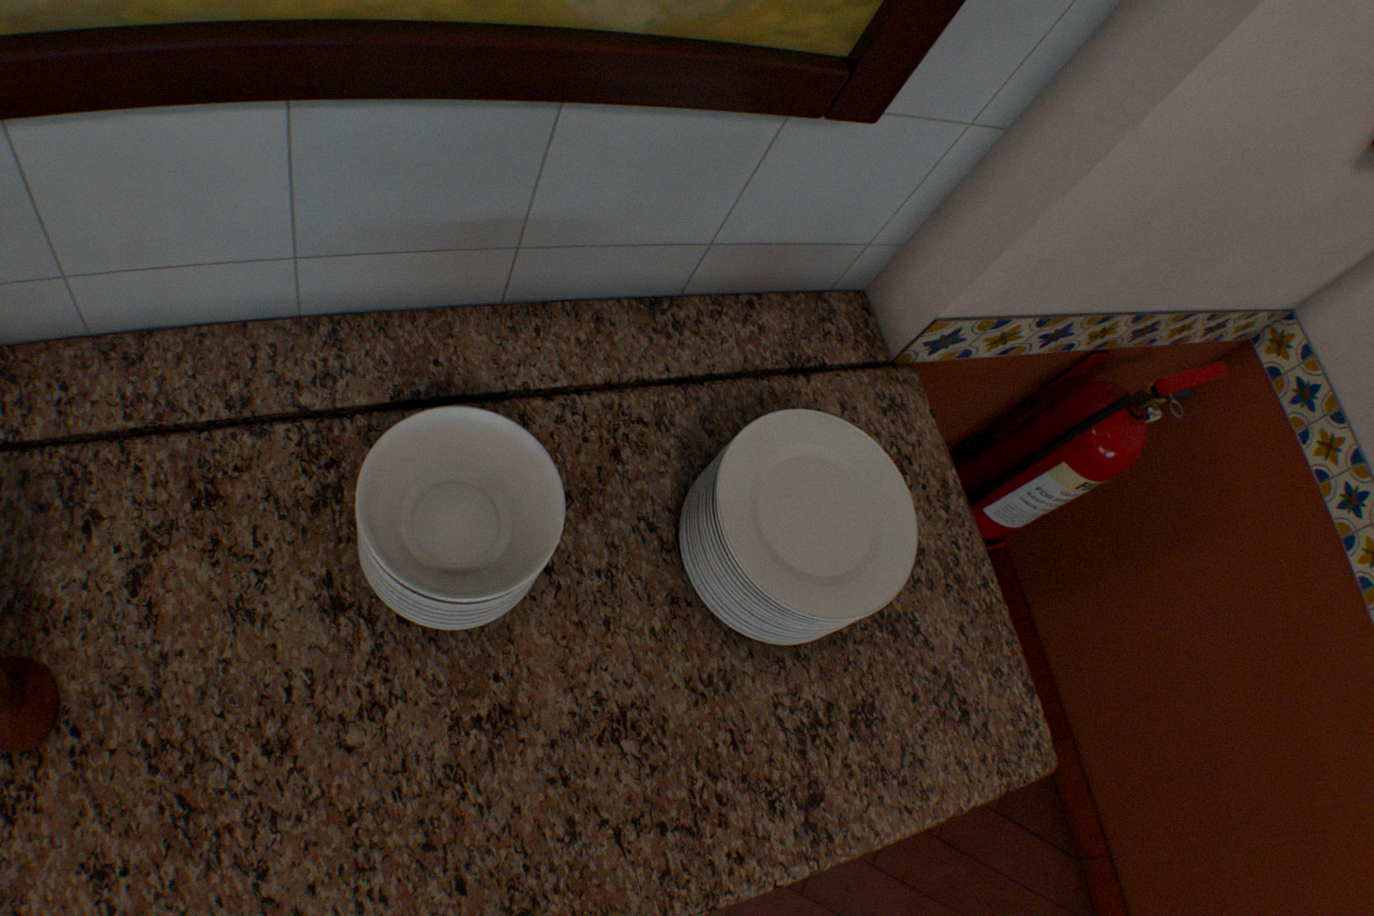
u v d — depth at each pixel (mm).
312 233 669
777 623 731
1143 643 1651
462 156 641
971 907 1686
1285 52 598
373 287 764
